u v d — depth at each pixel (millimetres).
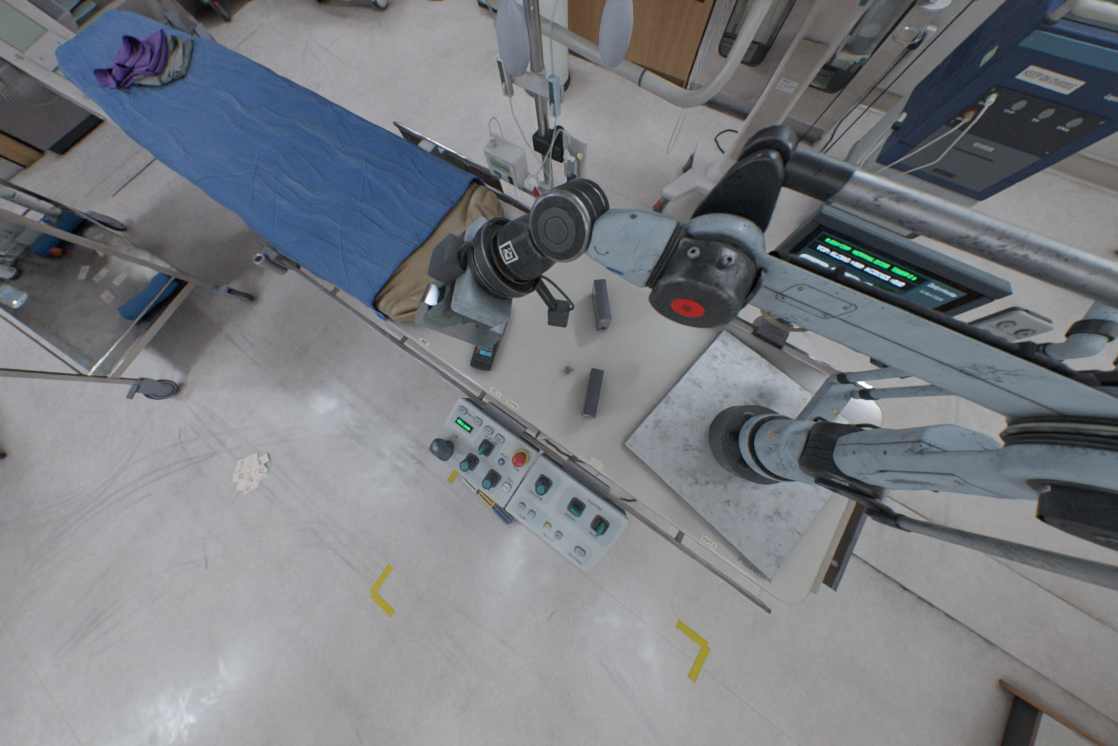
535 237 180
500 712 1130
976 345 135
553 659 1160
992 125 916
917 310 149
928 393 382
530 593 1222
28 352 1710
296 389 1529
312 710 1175
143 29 939
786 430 412
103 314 1424
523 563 1251
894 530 1185
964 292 411
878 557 1166
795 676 1093
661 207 1564
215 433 1500
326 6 2335
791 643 1118
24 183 2075
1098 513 132
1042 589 1104
